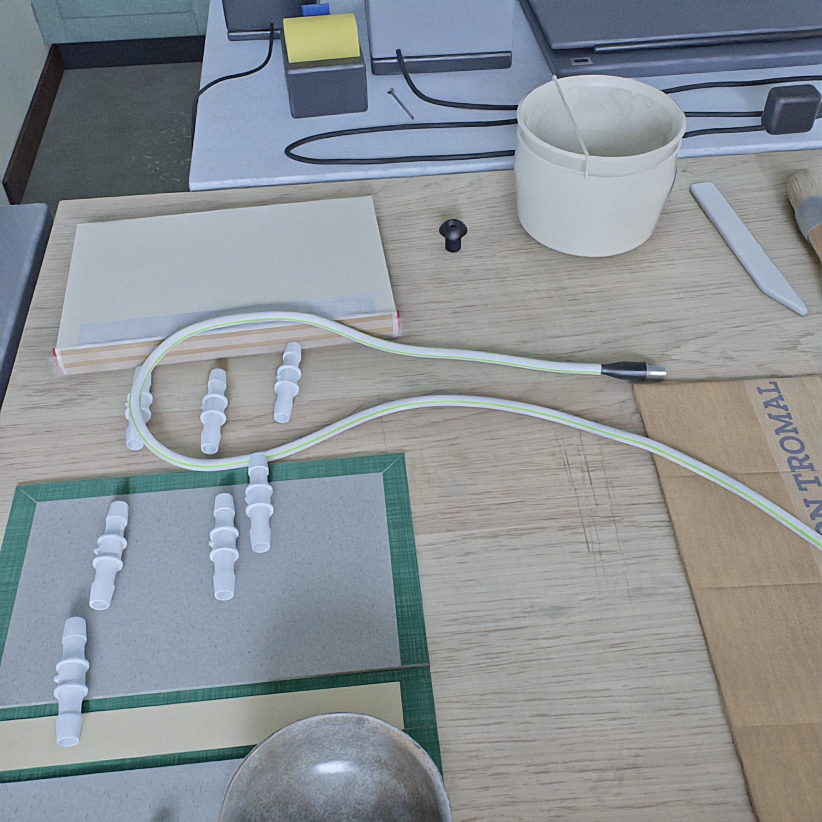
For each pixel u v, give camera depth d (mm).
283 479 533
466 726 435
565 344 612
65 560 498
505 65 859
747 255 664
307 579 488
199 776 418
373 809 396
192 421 570
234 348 600
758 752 421
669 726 433
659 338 615
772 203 718
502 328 624
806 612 469
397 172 759
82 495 528
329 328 591
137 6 2326
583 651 460
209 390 572
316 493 527
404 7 813
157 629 469
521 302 642
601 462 543
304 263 644
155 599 481
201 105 832
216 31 933
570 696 444
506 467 541
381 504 521
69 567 495
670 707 440
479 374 594
